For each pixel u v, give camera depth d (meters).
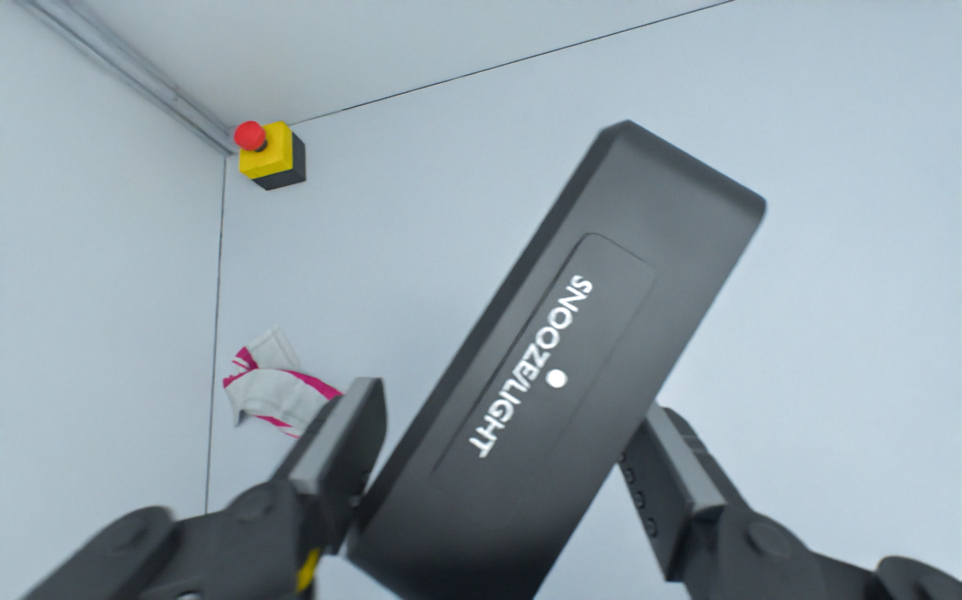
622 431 0.077
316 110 0.538
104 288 0.361
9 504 0.270
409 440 0.081
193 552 0.058
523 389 0.077
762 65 0.439
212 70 0.454
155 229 0.426
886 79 0.407
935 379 0.327
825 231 0.377
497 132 0.484
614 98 0.465
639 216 0.081
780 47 0.441
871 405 0.331
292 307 0.470
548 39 0.485
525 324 0.081
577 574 0.338
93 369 0.338
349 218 0.491
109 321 0.359
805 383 0.345
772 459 0.334
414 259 0.456
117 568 0.051
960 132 0.378
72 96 0.366
